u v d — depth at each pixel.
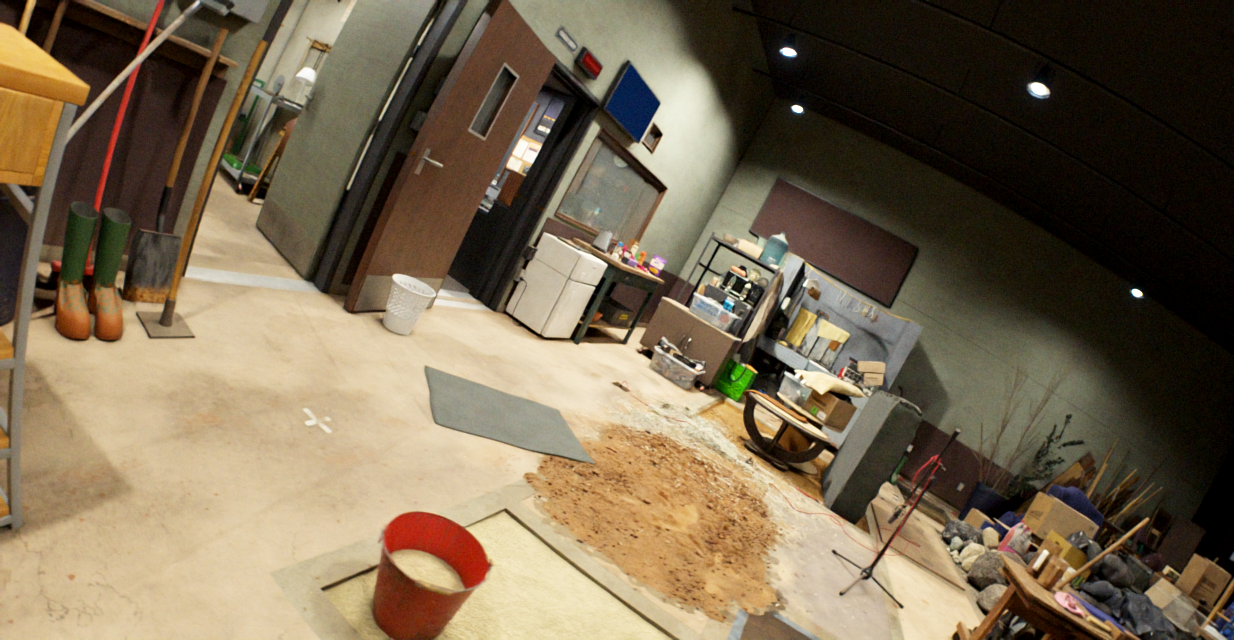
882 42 4.972
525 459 2.423
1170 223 4.153
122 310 1.523
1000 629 2.438
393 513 1.564
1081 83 3.487
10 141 0.471
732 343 5.861
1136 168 3.882
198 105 1.641
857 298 6.850
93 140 1.392
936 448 6.977
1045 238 6.517
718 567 2.300
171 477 1.098
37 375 1.003
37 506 0.737
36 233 0.571
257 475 1.331
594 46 3.841
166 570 0.865
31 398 0.933
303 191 2.966
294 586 1.074
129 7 1.279
